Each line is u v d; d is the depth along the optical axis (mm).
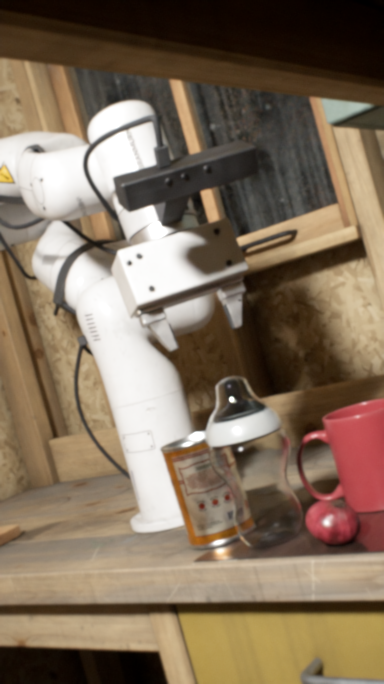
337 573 708
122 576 865
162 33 217
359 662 746
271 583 752
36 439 1639
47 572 940
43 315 1715
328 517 729
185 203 776
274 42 264
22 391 1639
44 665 1609
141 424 997
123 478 1467
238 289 837
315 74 286
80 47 200
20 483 1655
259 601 765
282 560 746
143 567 850
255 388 1372
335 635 756
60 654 1644
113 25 201
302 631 777
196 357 1499
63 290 1086
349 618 744
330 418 870
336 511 731
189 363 1511
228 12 246
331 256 1306
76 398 1088
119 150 816
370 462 808
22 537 1184
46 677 1607
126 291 818
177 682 886
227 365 1382
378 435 807
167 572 826
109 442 1548
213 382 1486
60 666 1638
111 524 1105
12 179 1087
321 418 1271
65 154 876
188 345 1505
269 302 1388
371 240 1193
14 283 1702
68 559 974
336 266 1304
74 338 1673
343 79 303
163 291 796
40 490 1602
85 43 199
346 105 940
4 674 1537
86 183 871
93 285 1012
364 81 317
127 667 1722
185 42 224
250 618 812
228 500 849
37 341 1717
